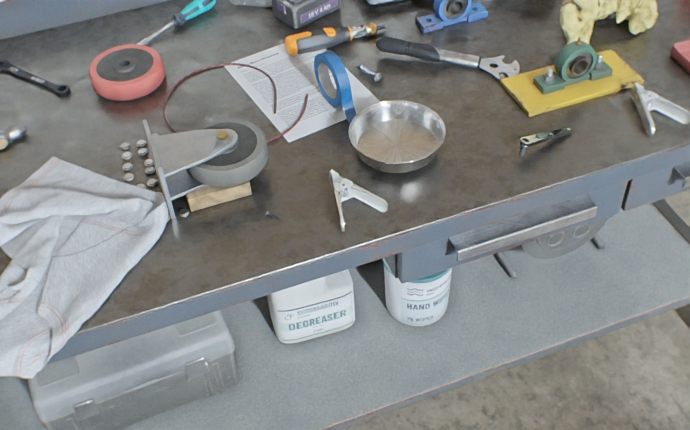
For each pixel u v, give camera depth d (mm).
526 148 1284
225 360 1722
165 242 1201
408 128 1340
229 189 1239
